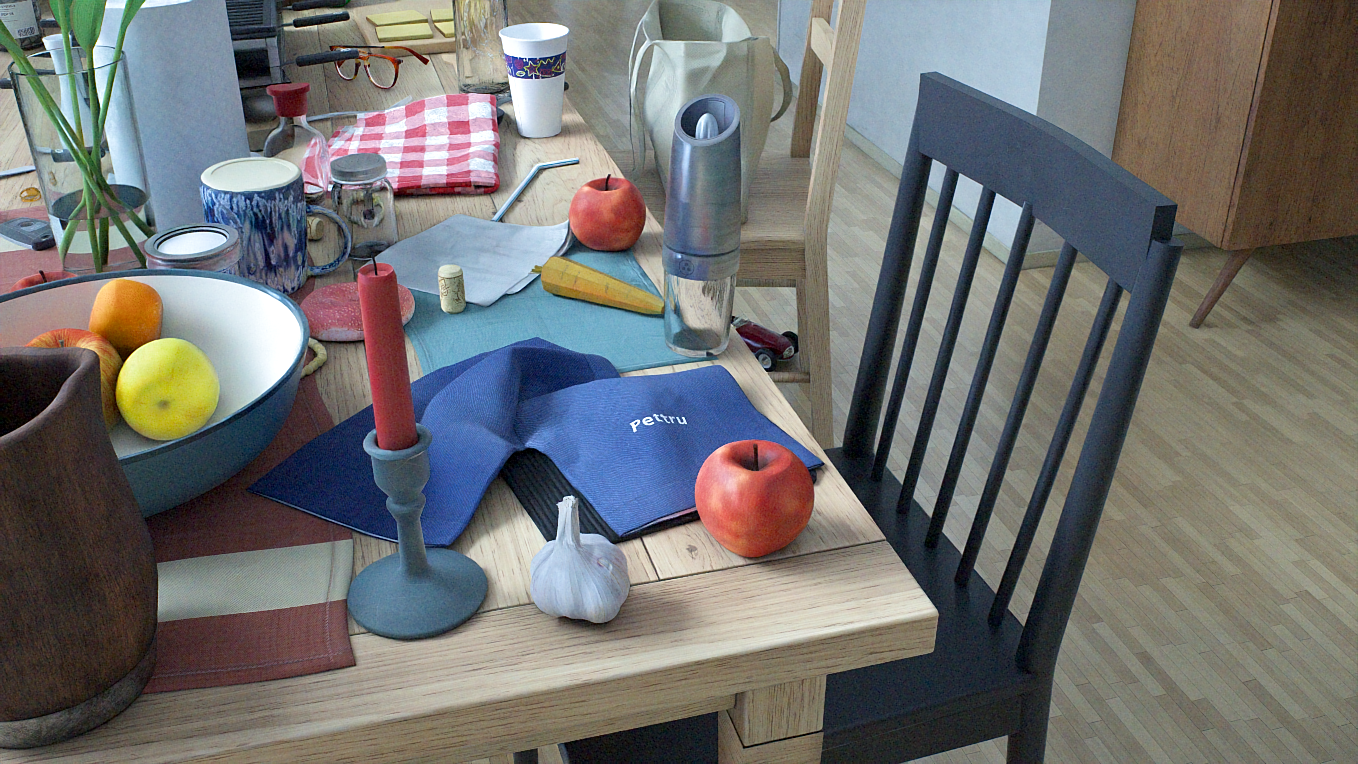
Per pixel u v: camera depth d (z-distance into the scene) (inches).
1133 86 108.68
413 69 68.93
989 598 46.94
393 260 45.41
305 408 36.93
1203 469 87.05
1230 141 97.74
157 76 43.73
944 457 88.57
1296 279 114.48
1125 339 37.95
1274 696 67.52
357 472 33.83
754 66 74.51
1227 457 88.36
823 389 82.11
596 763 39.89
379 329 25.67
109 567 24.47
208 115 45.22
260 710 26.19
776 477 29.72
